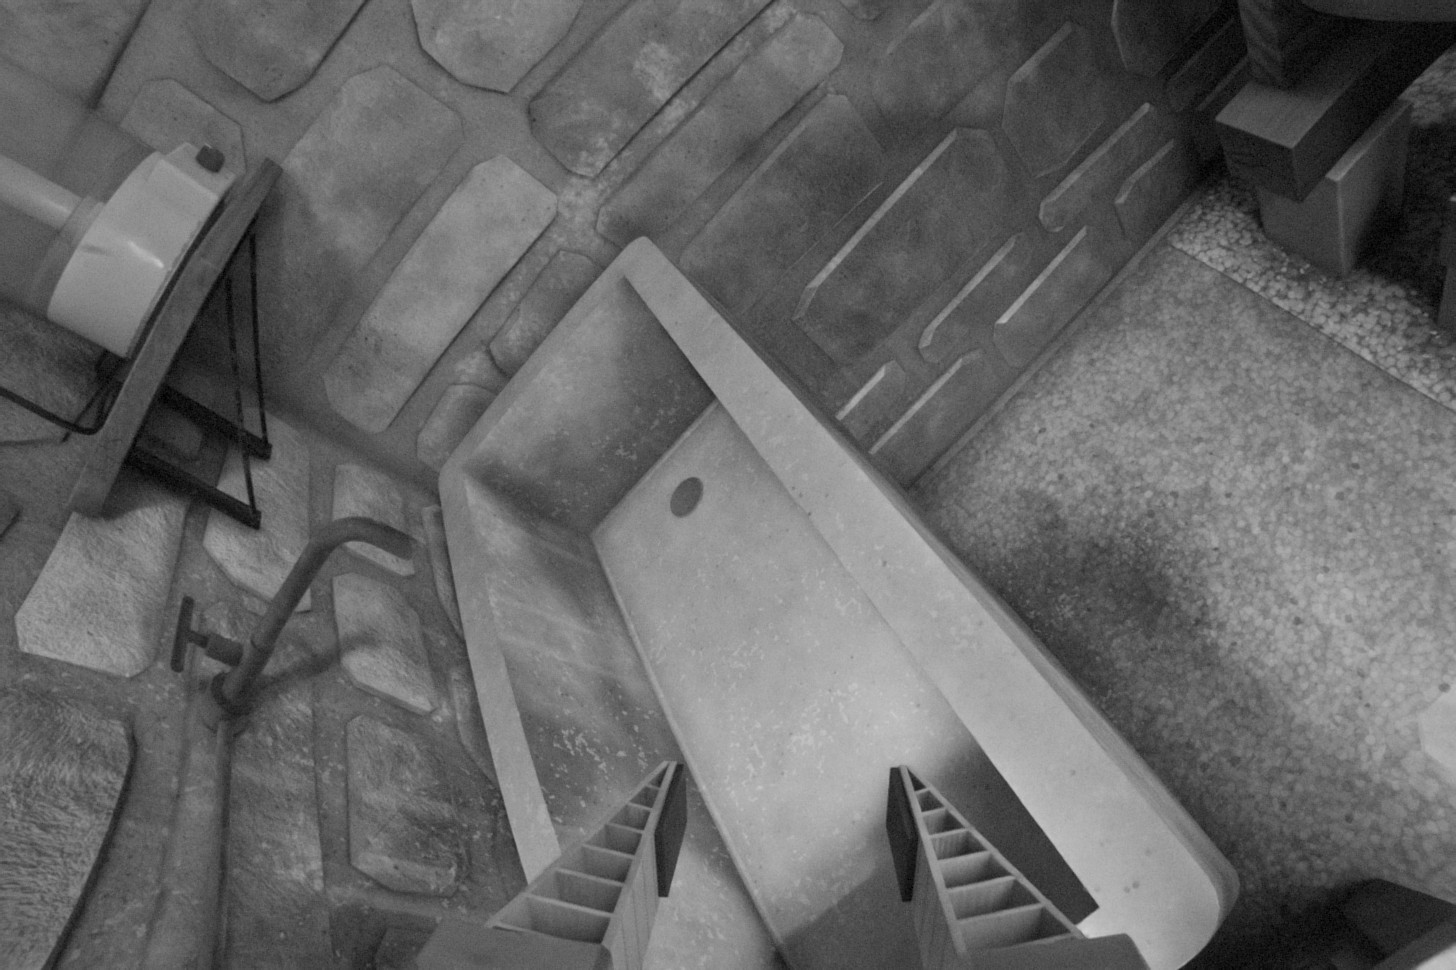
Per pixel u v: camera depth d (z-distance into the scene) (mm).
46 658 429
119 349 568
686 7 854
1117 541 1270
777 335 1242
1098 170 1285
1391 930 499
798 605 887
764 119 997
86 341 656
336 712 650
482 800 721
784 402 669
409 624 827
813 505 598
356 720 655
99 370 625
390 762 643
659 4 839
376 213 850
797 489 616
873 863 688
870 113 1067
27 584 454
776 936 707
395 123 793
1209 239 1366
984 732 435
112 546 527
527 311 1024
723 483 1057
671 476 1134
